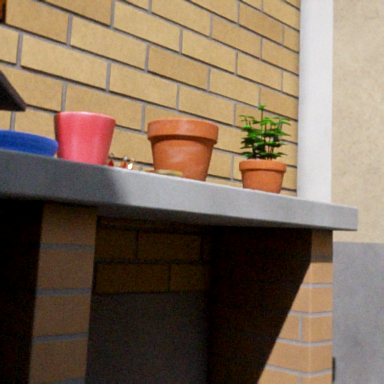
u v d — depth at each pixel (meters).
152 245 1.443
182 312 1.499
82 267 0.920
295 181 1.912
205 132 1.250
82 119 1.005
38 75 1.247
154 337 1.425
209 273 1.584
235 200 1.139
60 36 1.291
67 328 0.893
